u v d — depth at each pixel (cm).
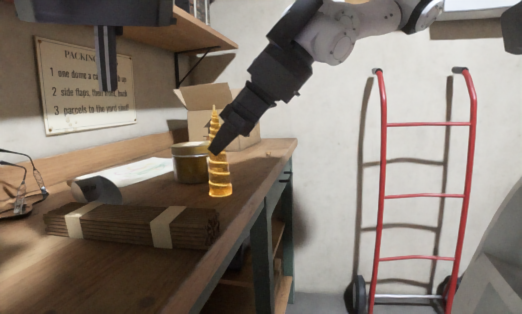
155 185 54.5
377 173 118.4
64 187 54.7
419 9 44.4
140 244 29.1
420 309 113.5
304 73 40.2
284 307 103.9
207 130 93.4
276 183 84.4
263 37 120.2
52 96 58.3
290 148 95.7
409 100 109.9
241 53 123.8
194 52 119.7
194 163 54.4
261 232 69.0
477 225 110.5
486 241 17.8
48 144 57.9
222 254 31.6
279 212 132.6
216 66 127.7
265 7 117.5
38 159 53.6
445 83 104.8
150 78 99.3
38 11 16.4
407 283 123.1
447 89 105.0
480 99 102.1
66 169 60.8
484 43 98.1
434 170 111.9
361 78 113.3
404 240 120.1
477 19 97.2
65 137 62.7
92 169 69.3
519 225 16.8
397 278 123.9
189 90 88.3
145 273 23.8
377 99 113.2
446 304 101.6
